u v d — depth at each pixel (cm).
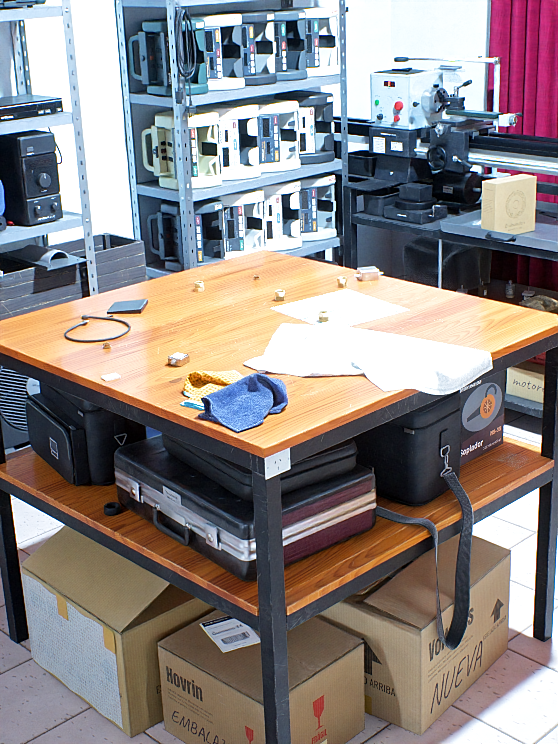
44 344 282.1
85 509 279.7
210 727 271.2
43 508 291.2
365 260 563.5
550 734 279.5
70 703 298.0
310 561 252.2
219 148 440.9
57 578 295.8
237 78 439.0
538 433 448.4
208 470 256.0
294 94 476.6
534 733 280.1
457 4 508.8
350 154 508.7
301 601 237.8
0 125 373.2
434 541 263.1
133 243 426.2
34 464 305.5
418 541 262.3
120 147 447.9
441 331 280.3
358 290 315.8
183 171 428.2
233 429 227.1
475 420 295.0
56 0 414.1
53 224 395.6
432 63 527.1
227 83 436.2
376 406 239.9
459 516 271.7
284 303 306.9
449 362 258.9
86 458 288.1
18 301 397.2
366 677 285.9
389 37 539.3
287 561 248.3
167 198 440.0
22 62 409.0
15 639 324.4
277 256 353.5
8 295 393.9
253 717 257.8
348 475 257.7
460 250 484.0
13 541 315.4
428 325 285.0
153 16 444.7
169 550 259.1
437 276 487.3
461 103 454.2
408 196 468.1
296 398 242.5
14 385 408.4
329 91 520.0
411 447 268.2
